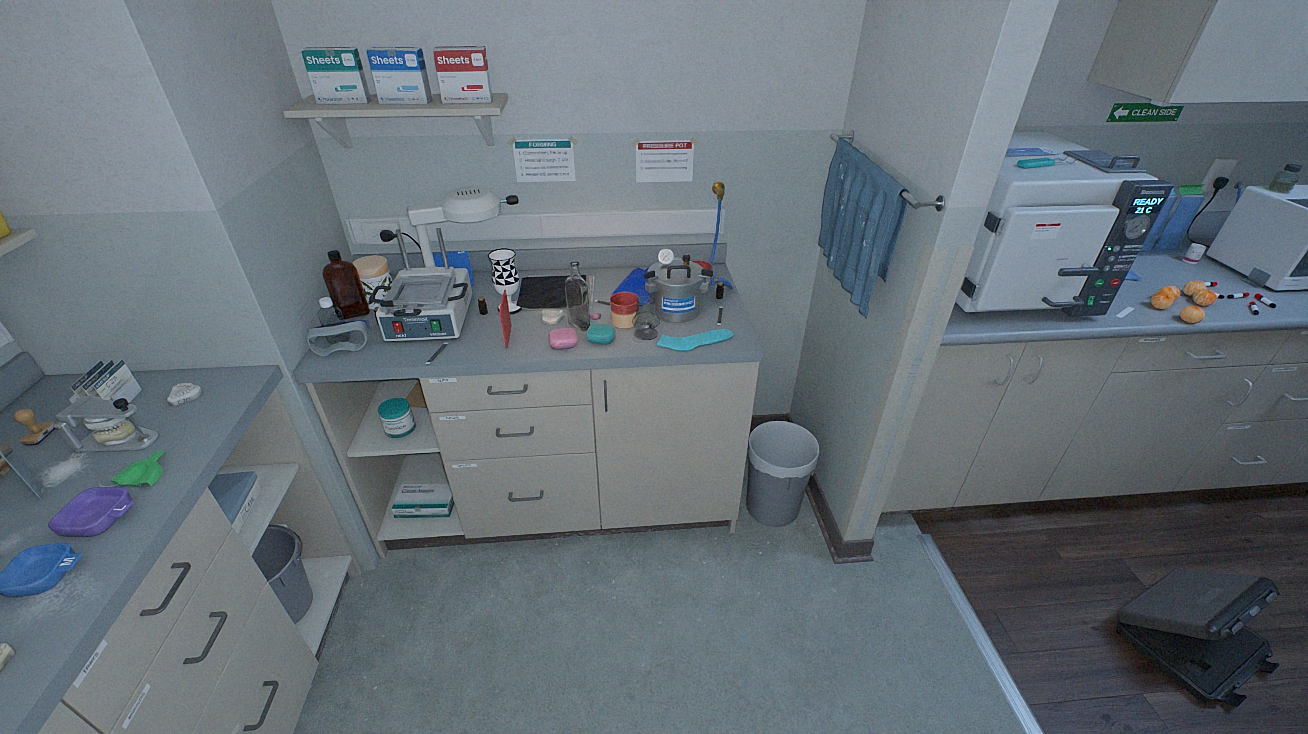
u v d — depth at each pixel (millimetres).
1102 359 1847
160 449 1305
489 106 1638
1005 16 1155
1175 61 1628
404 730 1676
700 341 1733
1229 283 1993
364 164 1865
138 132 1217
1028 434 2017
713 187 2010
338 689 1766
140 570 1079
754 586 2060
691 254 2134
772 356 2464
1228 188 2206
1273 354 1905
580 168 1936
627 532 2237
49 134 1204
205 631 1259
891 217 1484
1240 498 2410
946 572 2112
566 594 2028
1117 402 1967
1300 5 1537
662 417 1843
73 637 956
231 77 1403
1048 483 2184
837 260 1819
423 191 1932
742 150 1952
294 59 1681
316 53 1568
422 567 2109
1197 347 1856
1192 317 1759
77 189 1270
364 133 1812
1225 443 2146
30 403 1427
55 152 1224
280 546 1842
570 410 1791
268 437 1682
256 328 1503
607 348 1713
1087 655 1873
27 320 1433
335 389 1810
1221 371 1928
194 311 1460
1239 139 2096
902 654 1869
